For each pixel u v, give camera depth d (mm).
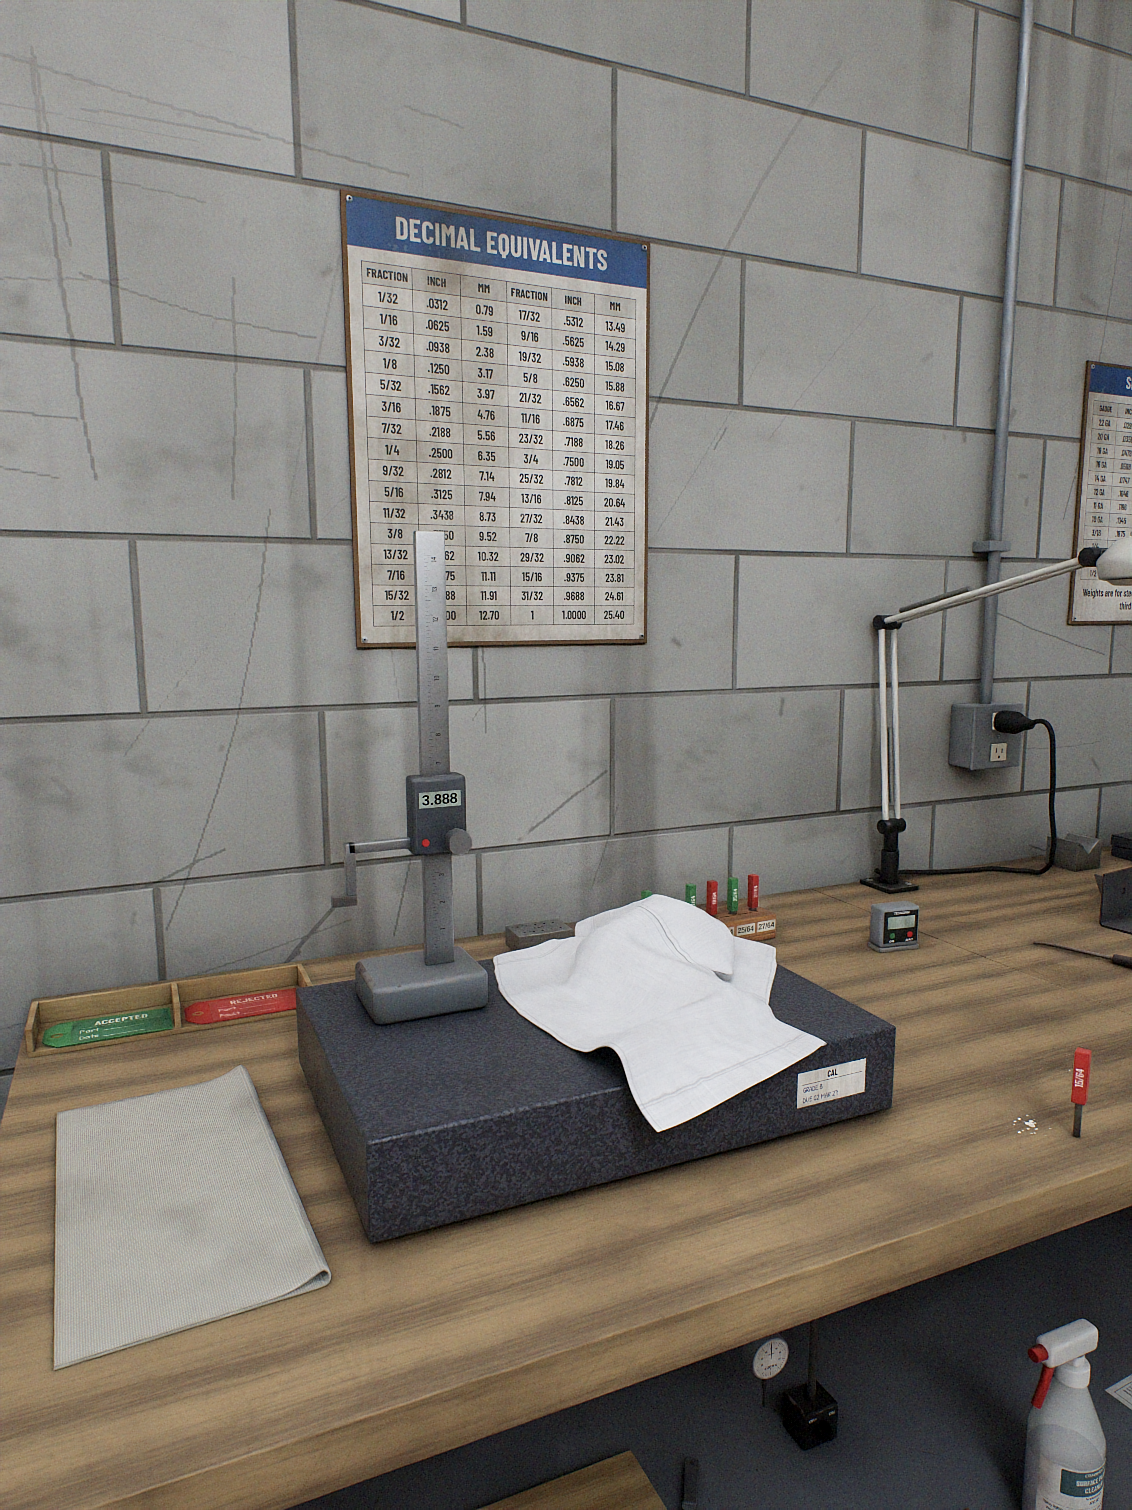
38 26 1008
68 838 1124
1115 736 1817
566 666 1347
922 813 1649
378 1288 636
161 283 1085
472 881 1334
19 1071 943
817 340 1438
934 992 1130
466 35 1180
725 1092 738
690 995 843
